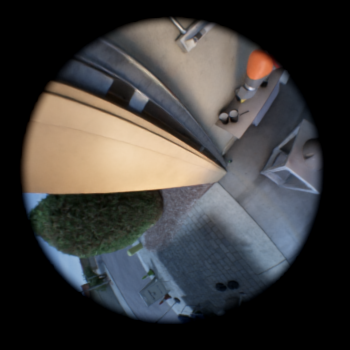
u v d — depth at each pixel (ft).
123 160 0.761
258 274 2.893
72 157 0.469
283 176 2.724
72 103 0.288
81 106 0.326
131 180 0.987
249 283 2.990
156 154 0.952
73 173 0.532
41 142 0.281
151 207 6.422
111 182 0.831
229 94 2.103
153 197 7.106
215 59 1.187
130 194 5.579
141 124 0.632
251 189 4.150
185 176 1.789
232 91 2.073
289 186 2.241
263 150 3.860
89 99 0.342
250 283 2.952
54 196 2.769
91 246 2.963
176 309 5.516
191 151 1.282
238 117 2.244
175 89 1.351
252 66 0.806
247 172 4.351
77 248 2.538
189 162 1.496
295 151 1.322
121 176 0.863
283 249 2.487
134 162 0.850
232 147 4.925
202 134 1.574
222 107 2.348
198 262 5.374
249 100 2.011
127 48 0.620
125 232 4.577
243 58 1.342
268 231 3.262
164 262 7.279
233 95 2.217
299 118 2.451
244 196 4.339
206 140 1.793
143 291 5.626
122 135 0.581
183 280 5.806
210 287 4.376
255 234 3.656
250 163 4.277
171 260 6.830
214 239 5.014
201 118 2.210
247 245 3.783
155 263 8.012
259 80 0.939
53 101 0.217
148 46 0.701
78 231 2.725
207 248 5.179
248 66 0.870
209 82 1.547
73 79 0.316
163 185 1.508
